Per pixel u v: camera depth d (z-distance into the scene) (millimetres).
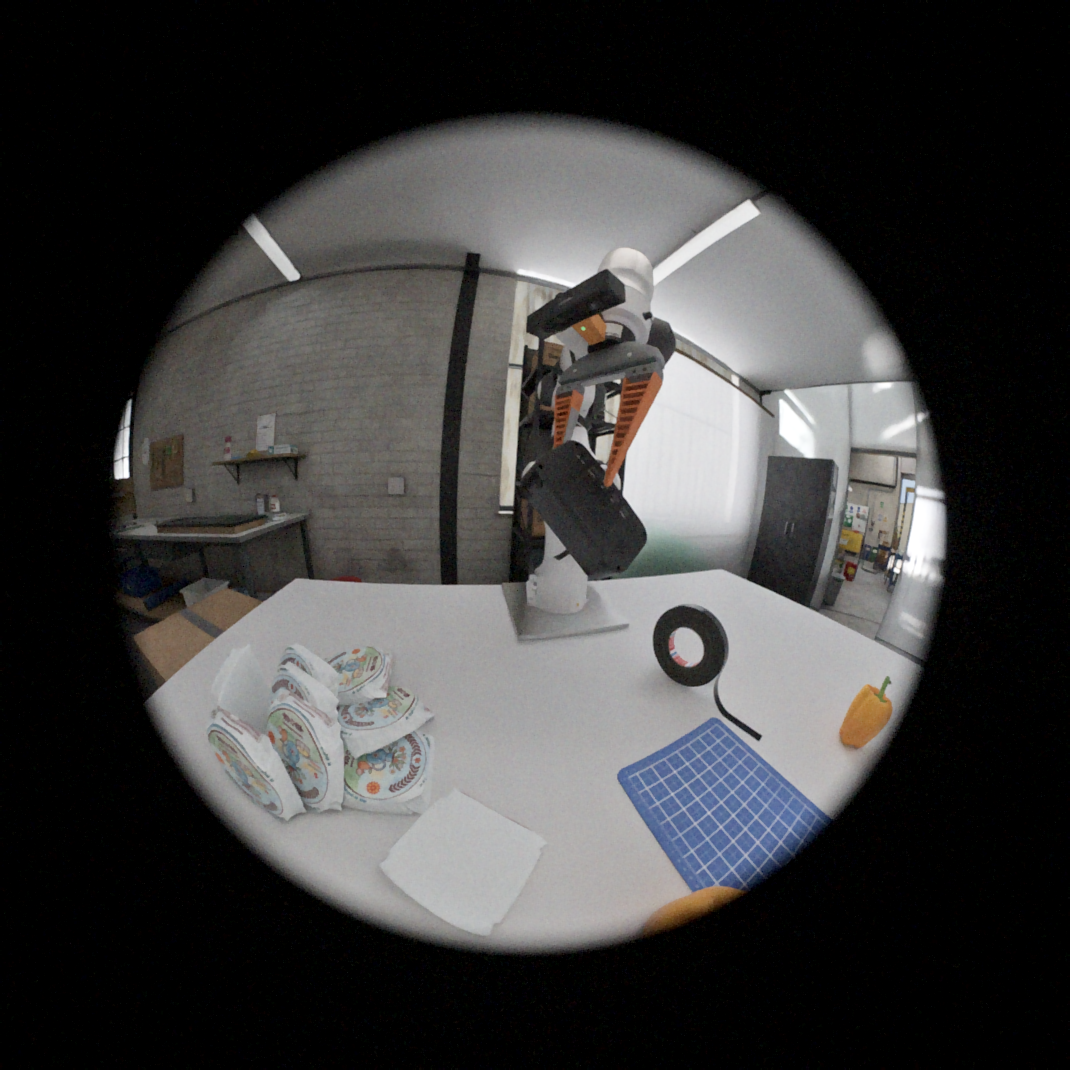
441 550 1895
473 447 1791
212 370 885
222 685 126
